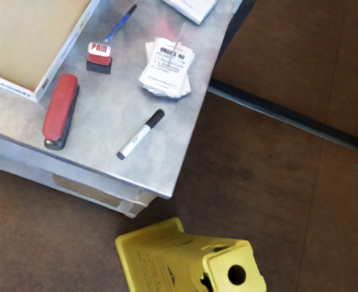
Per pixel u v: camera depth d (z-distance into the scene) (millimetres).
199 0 767
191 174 1627
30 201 1434
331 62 2029
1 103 634
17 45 671
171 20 773
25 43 676
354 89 2006
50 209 1442
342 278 1639
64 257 1399
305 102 1900
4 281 1328
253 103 1814
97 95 680
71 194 1347
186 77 710
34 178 1313
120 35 733
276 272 1576
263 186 1691
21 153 1001
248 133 1761
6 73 649
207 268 619
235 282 797
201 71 751
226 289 604
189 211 1571
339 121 1912
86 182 1018
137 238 1404
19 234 1388
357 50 2104
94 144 650
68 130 643
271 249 1604
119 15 747
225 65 1855
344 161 1840
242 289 610
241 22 1114
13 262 1354
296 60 1974
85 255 1419
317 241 1667
